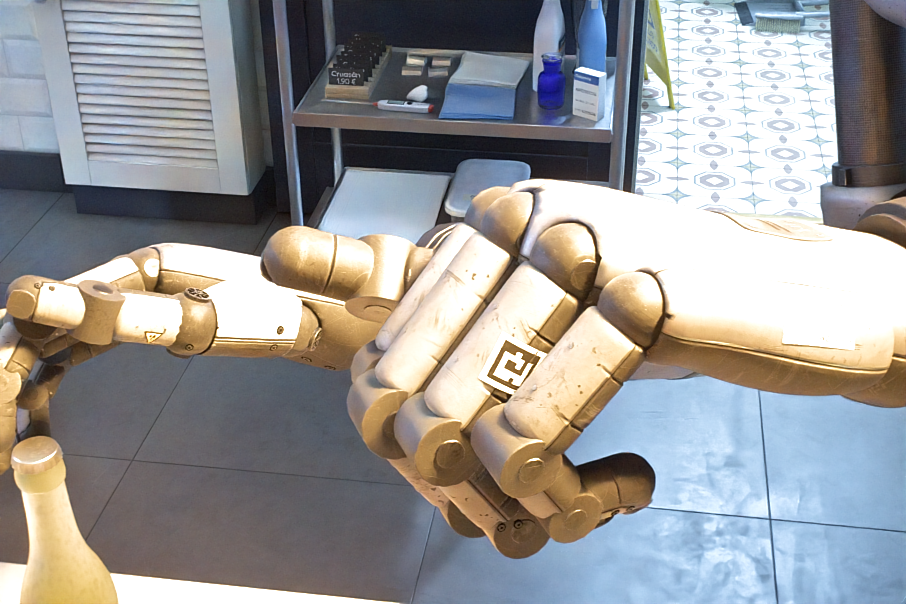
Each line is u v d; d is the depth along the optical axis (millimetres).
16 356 762
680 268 434
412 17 3008
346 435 2528
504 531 477
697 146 3671
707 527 2288
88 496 2378
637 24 2924
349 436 2525
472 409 453
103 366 2744
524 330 450
